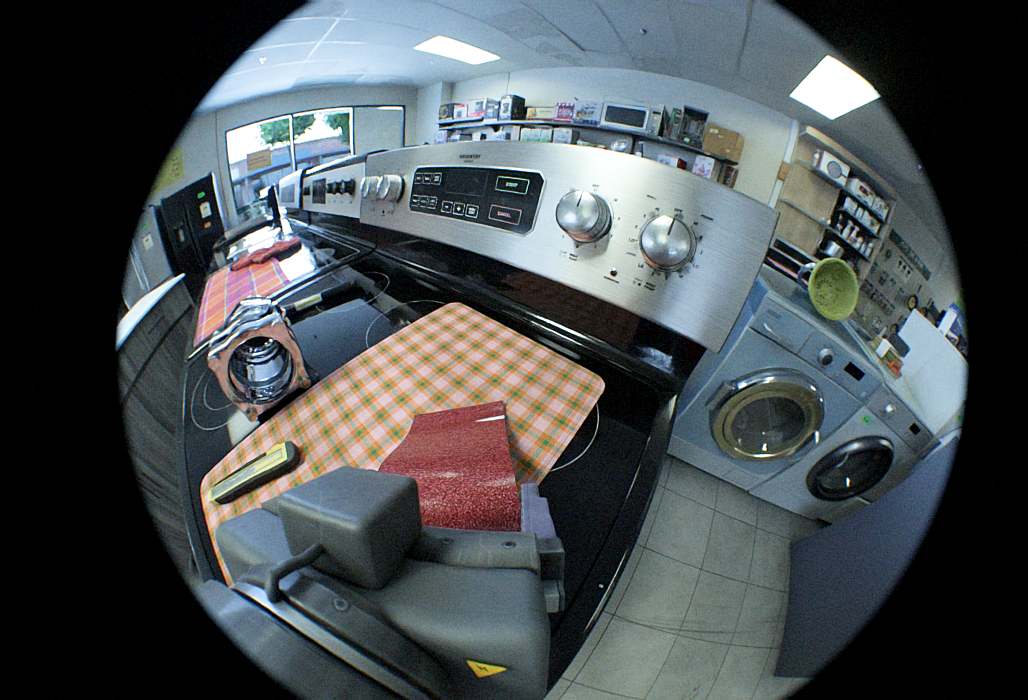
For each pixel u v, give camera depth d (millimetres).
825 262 515
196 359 197
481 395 273
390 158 361
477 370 300
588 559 163
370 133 3010
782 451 761
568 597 138
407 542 55
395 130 3383
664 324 259
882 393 394
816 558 522
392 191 358
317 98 1704
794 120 1219
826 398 588
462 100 3175
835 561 401
